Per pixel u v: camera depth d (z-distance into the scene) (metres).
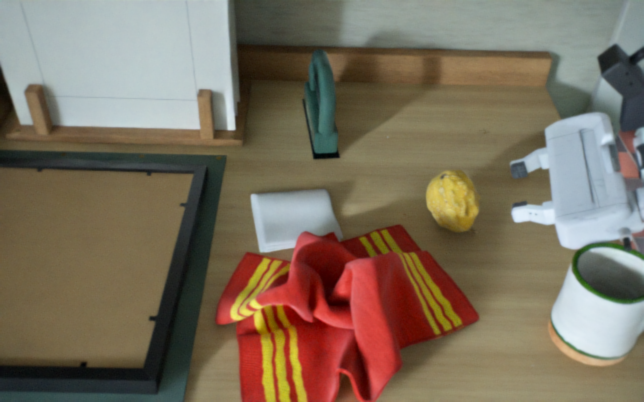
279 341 0.690
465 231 0.854
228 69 0.923
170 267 0.757
